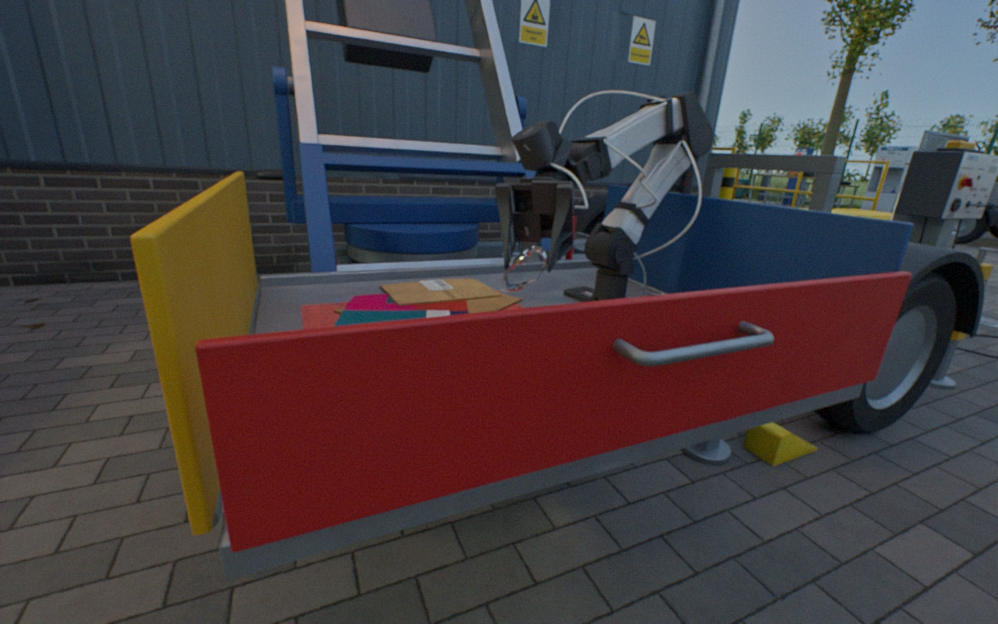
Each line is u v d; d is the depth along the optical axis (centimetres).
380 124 283.3
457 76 293.5
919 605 88.4
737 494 115.7
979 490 122.7
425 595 84.5
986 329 259.8
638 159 373.7
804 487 119.8
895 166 944.5
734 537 102.1
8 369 154.3
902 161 932.8
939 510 114.3
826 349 55.7
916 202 221.0
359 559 91.1
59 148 225.0
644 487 116.2
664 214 99.3
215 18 234.8
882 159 963.8
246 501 30.3
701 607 85.4
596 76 334.5
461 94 297.8
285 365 28.7
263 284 90.0
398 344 31.5
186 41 232.8
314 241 96.8
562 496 111.4
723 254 86.5
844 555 99.0
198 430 31.6
